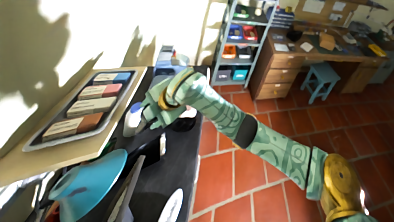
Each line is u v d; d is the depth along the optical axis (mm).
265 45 1951
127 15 842
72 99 558
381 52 2471
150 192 720
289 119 1961
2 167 461
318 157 527
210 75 2123
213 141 1566
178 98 432
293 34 1939
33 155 478
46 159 475
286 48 1792
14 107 449
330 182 488
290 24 2160
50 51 480
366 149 1991
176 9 1771
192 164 805
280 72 1866
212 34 2036
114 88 596
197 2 1802
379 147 2072
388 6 2796
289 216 1367
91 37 615
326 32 2413
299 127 1922
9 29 384
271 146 548
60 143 493
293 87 2384
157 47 1672
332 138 1949
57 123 503
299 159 528
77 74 603
